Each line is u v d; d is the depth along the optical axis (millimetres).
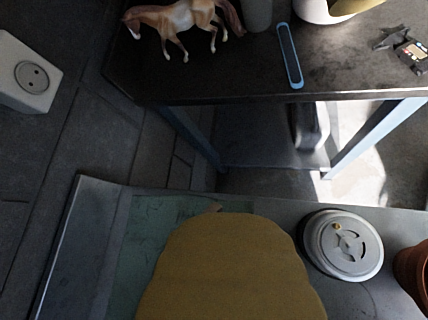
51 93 297
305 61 427
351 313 305
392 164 1102
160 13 394
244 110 1174
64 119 369
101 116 441
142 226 427
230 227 163
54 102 347
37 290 329
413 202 1026
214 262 126
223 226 164
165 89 495
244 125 1144
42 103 286
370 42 406
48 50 336
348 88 386
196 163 977
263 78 439
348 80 392
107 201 431
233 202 398
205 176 1124
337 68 405
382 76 378
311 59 426
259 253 135
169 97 484
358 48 408
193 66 497
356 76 390
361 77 387
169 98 483
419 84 358
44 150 334
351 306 308
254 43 475
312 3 409
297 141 937
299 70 419
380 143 1149
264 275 118
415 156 1088
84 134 402
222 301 102
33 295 324
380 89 372
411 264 240
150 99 497
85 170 407
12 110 292
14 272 299
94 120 424
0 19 277
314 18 433
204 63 492
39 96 282
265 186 1224
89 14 407
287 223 365
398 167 1090
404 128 1144
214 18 444
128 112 521
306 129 859
